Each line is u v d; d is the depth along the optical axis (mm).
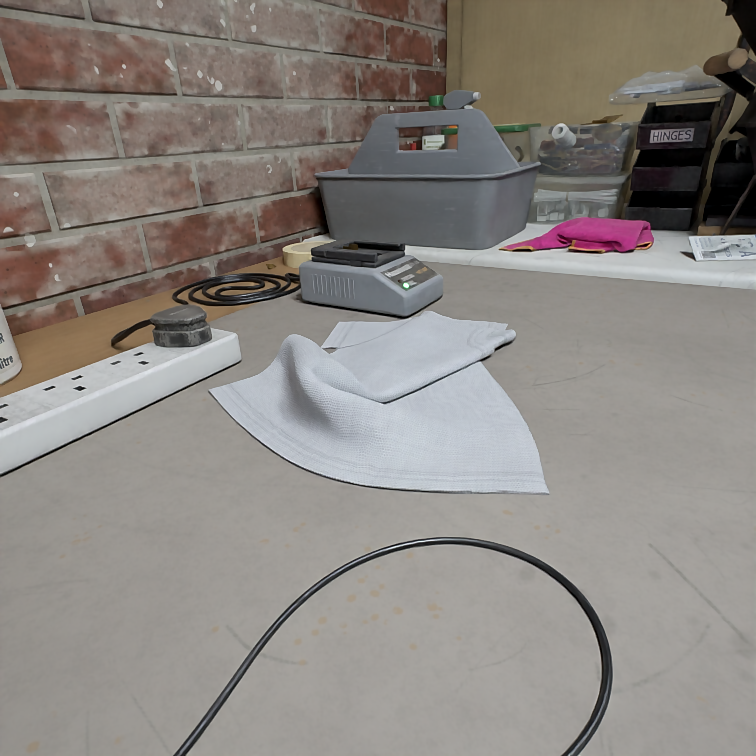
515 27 1274
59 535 319
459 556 289
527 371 498
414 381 460
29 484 368
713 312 620
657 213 959
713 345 534
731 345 532
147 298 780
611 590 265
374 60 1145
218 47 820
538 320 623
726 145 1012
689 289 703
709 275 713
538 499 329
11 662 245
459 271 845
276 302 734
